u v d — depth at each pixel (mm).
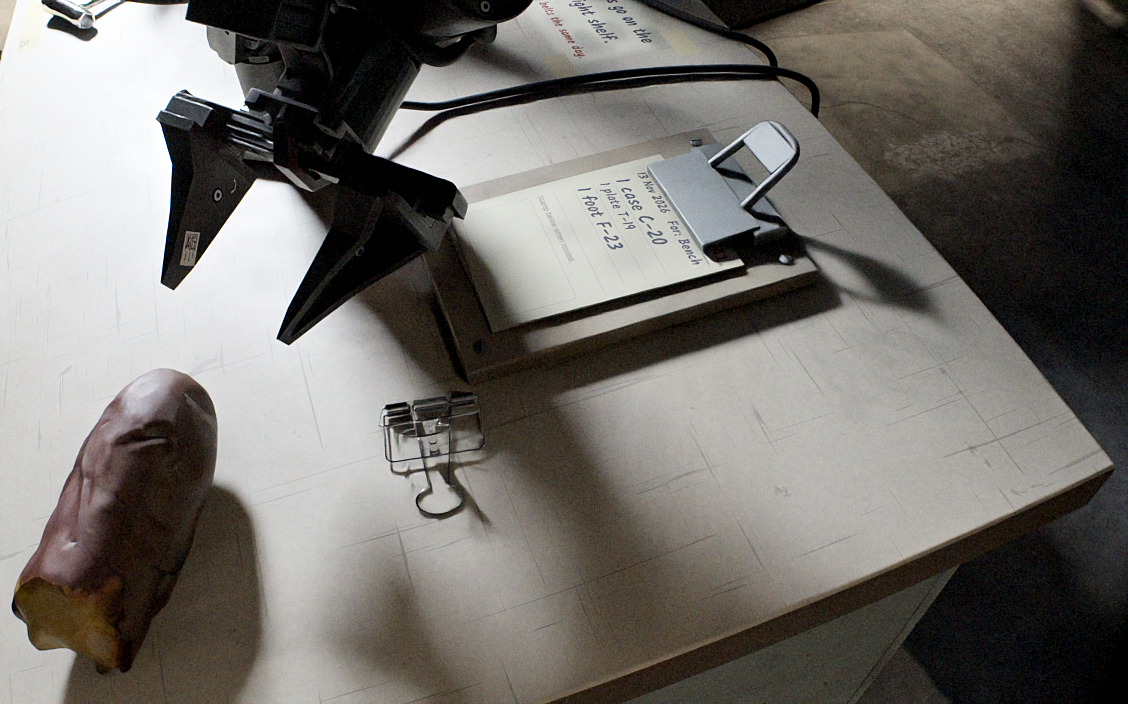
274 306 513
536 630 384
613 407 460
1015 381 462
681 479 431
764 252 512
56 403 471
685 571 400
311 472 439
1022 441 437
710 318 497
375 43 398
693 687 526
